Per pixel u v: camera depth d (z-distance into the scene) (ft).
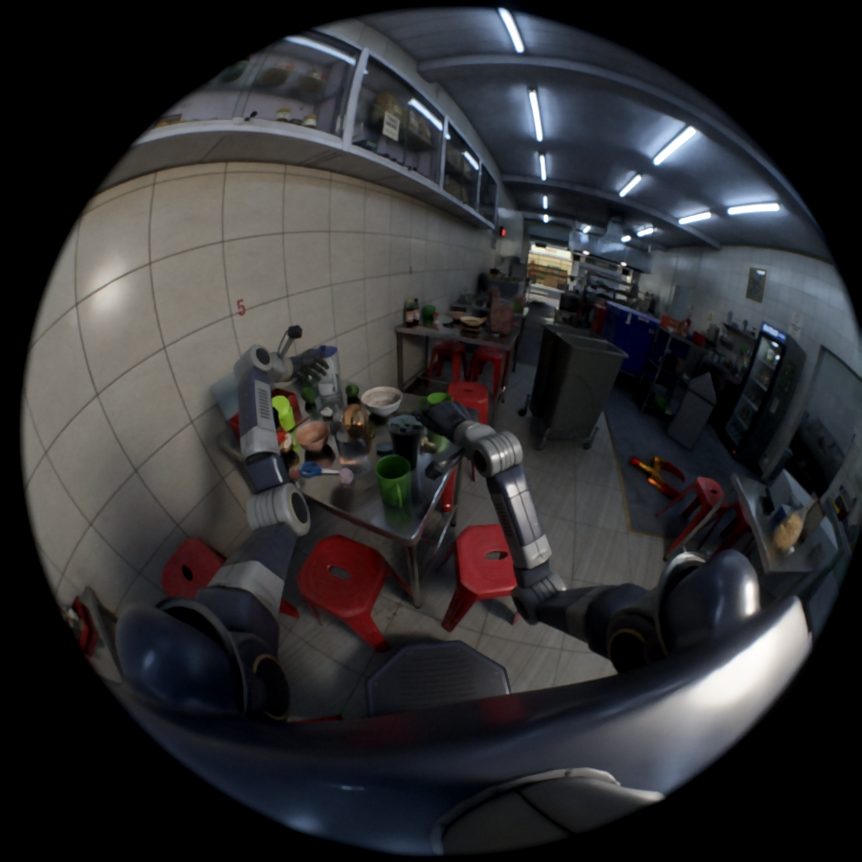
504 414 7.840
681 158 2.559
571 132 4.439
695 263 10.941
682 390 11.711
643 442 7.132
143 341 1.290
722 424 7.618
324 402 3.279
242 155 1.097
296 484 2.148
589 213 15.259
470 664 2.194
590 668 2.459
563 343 5.191
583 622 0.769
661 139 2.247
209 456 2.531
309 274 3.319
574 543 4.399
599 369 5.137
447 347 8.058
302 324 3.596
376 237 4.413
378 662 2.653
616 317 8.833
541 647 2.879
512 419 7.650
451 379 9.519
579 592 1.031
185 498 2.172
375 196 3.774
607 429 7.581
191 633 0.234
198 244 1.458
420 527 1.938
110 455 1.066
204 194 1.114
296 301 3.303
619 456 6.517
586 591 0.981
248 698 0.228
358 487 2.200
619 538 4.405
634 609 0.539
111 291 0.651
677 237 11.146
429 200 5.253
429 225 6.146
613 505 5.118
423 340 8.315
